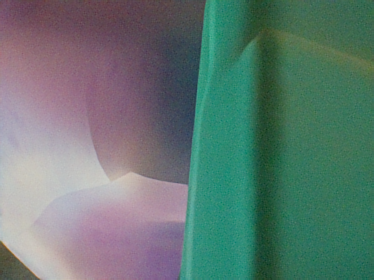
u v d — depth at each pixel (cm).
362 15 6.6
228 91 5.6
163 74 8.1
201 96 6.6
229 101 5.5
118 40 8.4
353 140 5.0
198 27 8.2
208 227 5.1
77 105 8.6
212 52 6.6
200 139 5.8
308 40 5.5
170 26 8.2
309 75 5.2
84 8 8.9
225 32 6.4
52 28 9.0
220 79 5.9
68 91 8.7
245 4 6.4
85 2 9.0
